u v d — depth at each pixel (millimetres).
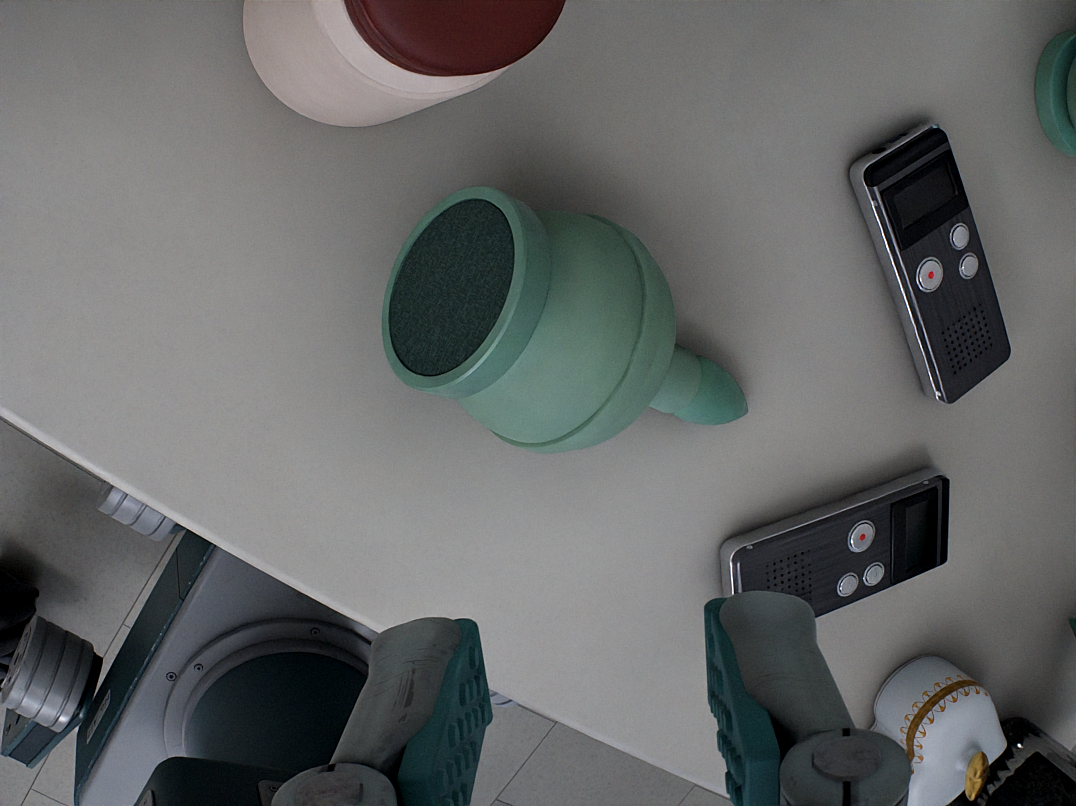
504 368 235
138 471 274
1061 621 436
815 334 338
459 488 310
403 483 303
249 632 763
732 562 341
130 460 272
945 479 361
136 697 753
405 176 277
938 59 324
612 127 292
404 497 304
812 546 347
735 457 341
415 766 101
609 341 243
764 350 332
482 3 163
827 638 381
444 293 246
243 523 289
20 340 252
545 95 283
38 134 238
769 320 330
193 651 758
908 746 381
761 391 337
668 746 369
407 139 274
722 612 123
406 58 165
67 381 260
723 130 305
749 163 311
